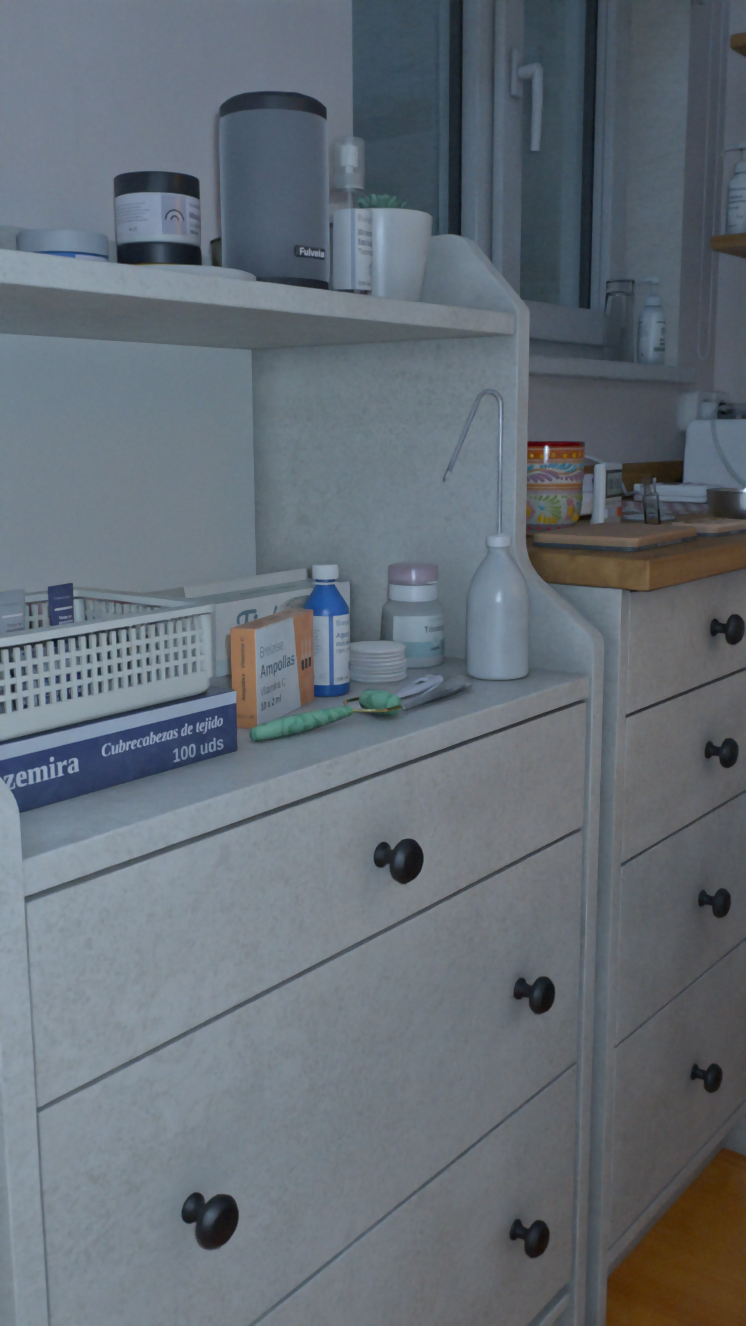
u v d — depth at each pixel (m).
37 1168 0.719
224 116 1.010
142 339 1.229
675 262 2.297
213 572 1.395
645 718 1.280
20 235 1.084
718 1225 1.550
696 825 1.417
